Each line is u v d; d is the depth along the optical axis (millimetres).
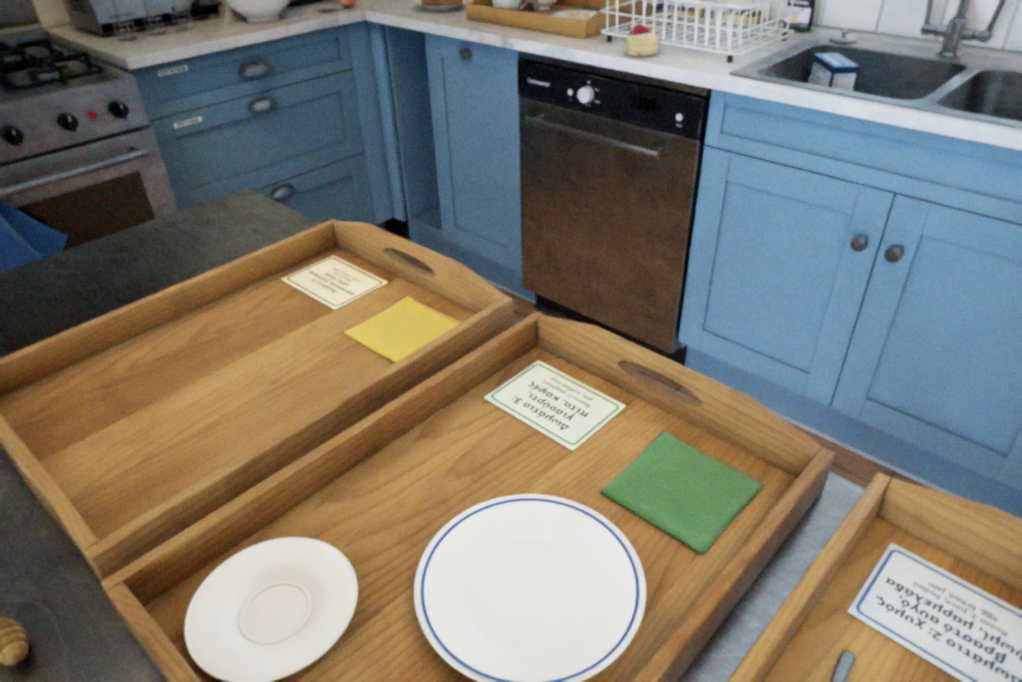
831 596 499
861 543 536
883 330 1618
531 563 521
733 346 1930
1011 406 1505
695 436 636
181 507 543
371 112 2523
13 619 510
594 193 2012
